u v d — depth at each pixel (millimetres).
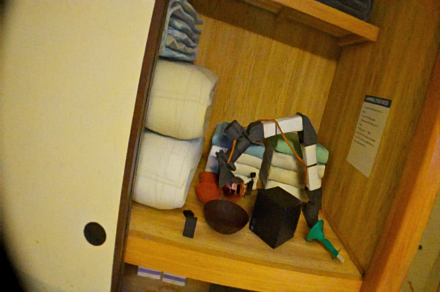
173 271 762
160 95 787
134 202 891
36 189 601
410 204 738
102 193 626
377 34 1179
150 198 836
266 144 1553
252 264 791
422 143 743
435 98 727
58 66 564
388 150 932
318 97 1606
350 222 1065
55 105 577
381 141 986
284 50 1533
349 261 960
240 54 1505
